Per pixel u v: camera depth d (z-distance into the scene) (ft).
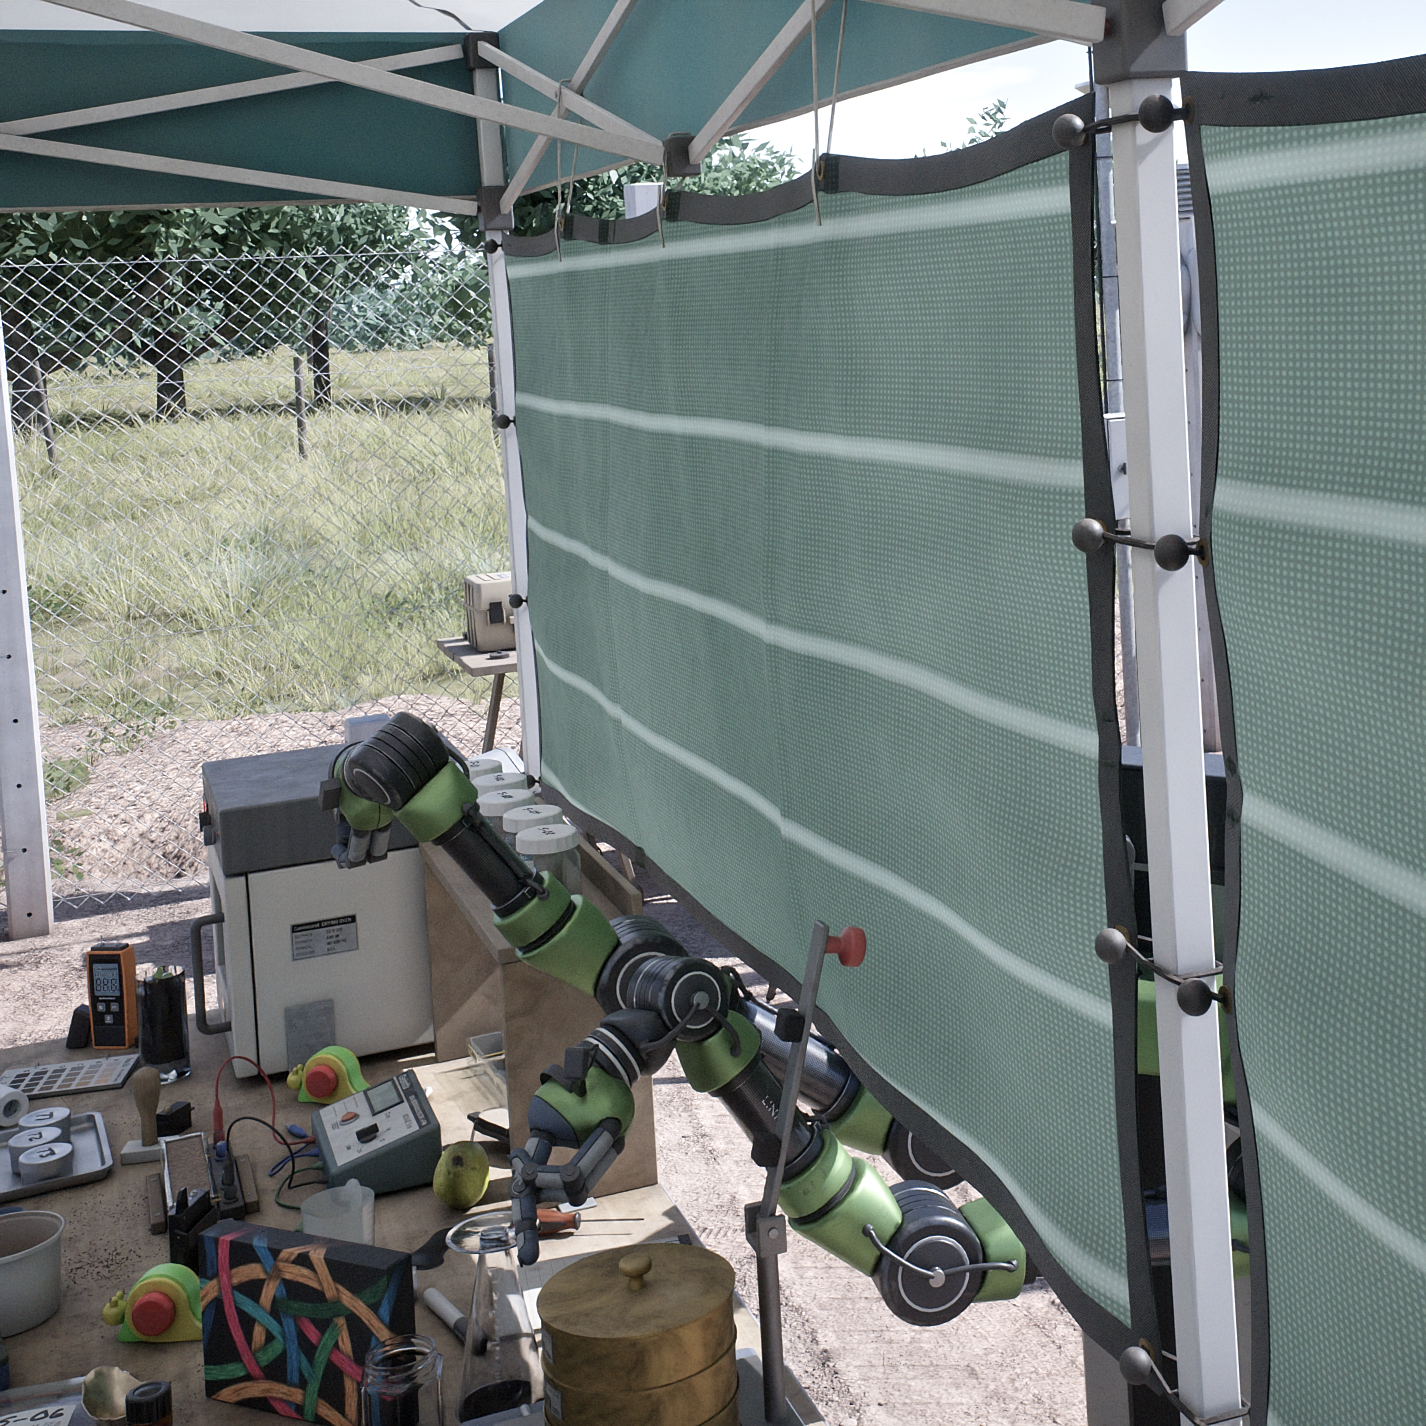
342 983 9.656
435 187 11.435
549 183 10.573
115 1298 7.332
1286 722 4.235
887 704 6.295
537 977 8.015
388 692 33.749
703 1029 6.403
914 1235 6.585
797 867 7.057
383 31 11.294
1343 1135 4.056
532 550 11.110
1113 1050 5.162
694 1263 5.837
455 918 9.680
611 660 9.295
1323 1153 4.166
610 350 9.042
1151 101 4.433
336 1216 7.669
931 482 5.870
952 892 5.932
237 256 124.821
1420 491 3.723
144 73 10.901
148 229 113.713
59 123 10.682
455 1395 6.799
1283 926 4.301
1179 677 4.733
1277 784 4.298
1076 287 5.003
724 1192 14.552
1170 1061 4.823
